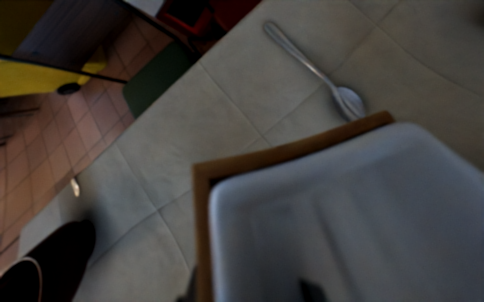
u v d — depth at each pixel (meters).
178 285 0.207
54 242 0.222
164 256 0.218
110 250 0.244
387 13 0.197
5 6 0.749
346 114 0.188
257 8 0.251
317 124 0.201
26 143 1.436
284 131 0.211
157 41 1.170
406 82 0.177
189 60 0.583
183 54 0.591
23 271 0.208
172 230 0.222
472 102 0.162
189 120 0.248
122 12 0.452
